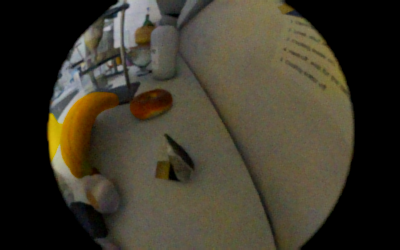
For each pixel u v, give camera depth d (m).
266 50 0.090
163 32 0.194
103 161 0.114
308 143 0.065
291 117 0.084
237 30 0.121
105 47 0.185
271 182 0.116
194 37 0.368
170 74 0.317
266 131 0.126
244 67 0.142
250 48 0.114
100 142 0.134
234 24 0.120
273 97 0.105
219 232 0.081
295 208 0.065
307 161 0.065
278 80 0.090
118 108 0.202
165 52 0.248
